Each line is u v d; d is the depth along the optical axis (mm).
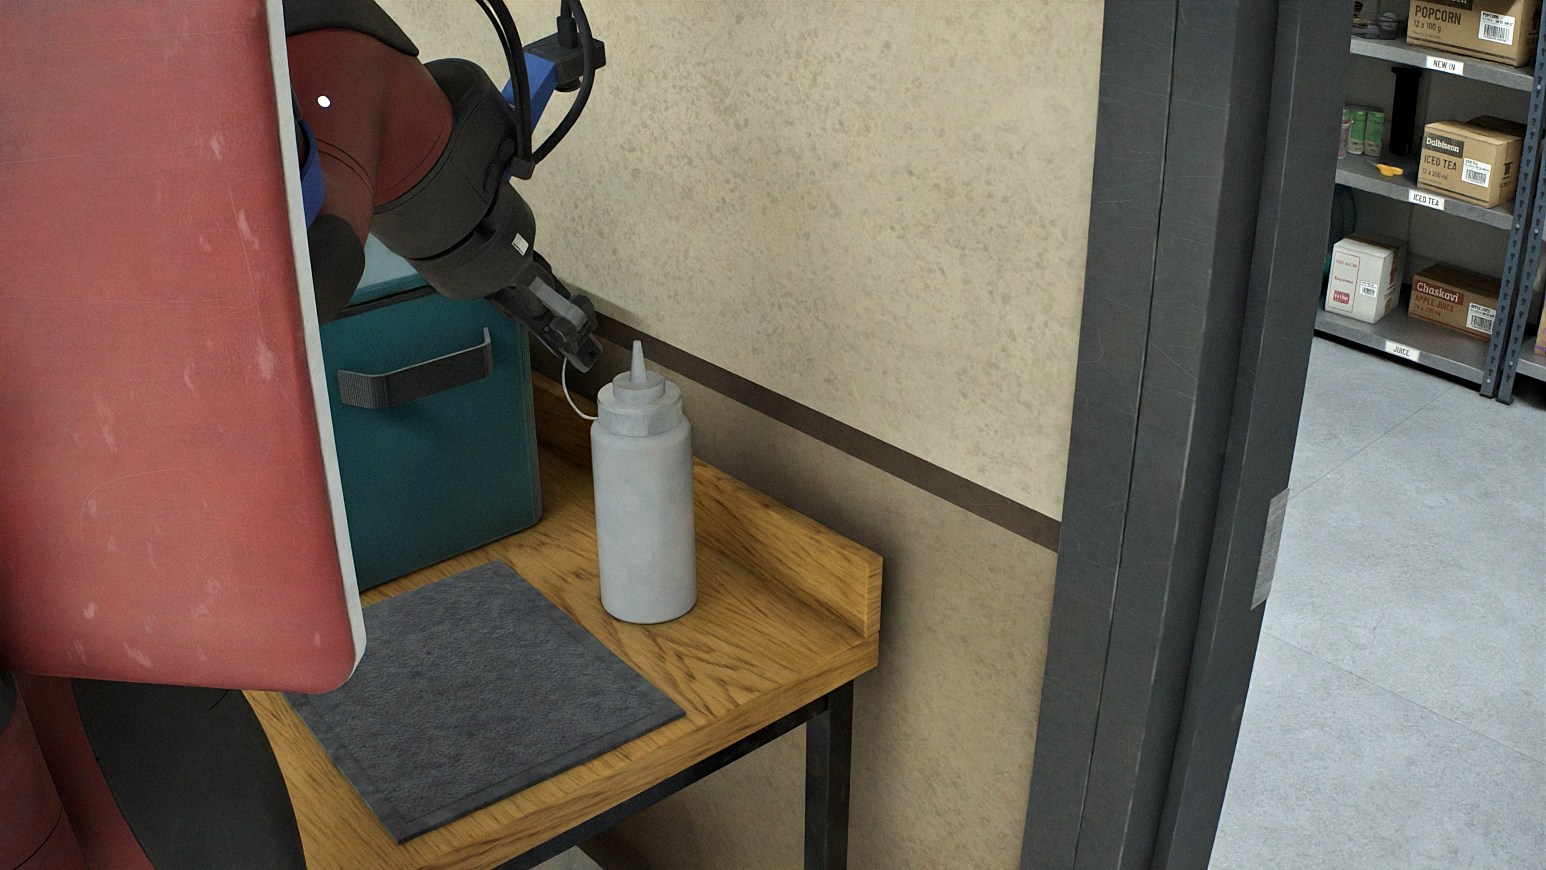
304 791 790
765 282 971
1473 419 3409
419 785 793
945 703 951
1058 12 713
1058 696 846
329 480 276
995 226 793
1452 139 3431
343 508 285
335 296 594
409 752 822
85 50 232
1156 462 736
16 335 255
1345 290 3881
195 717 373
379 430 961
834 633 949
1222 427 736
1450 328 3815
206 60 234
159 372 258
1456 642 2473
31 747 303
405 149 682
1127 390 738
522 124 741
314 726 843
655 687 886
